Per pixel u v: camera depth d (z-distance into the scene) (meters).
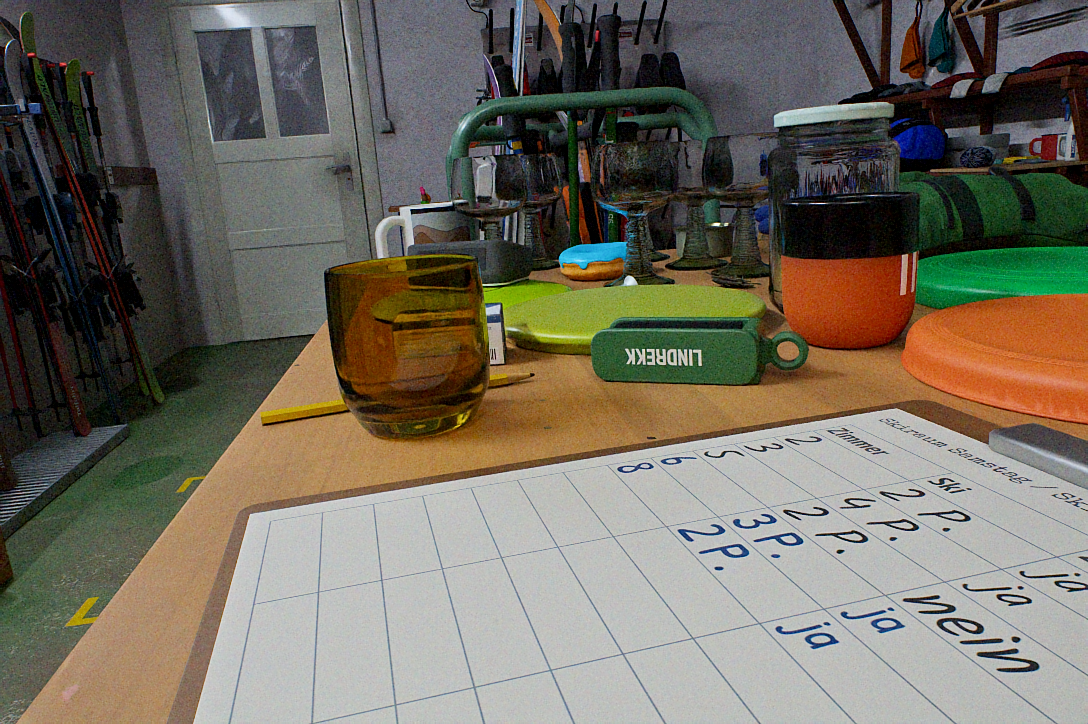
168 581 0.267
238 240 4.696
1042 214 0.774
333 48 4.531
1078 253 0.643
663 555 0.250
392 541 0.274
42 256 2.824
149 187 4.525
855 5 3.995
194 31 4.422
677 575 0.237
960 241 0.769
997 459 0.304
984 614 0.206
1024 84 2.664
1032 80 2.476
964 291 0.574
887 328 0.487
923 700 0.176
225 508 0.325
